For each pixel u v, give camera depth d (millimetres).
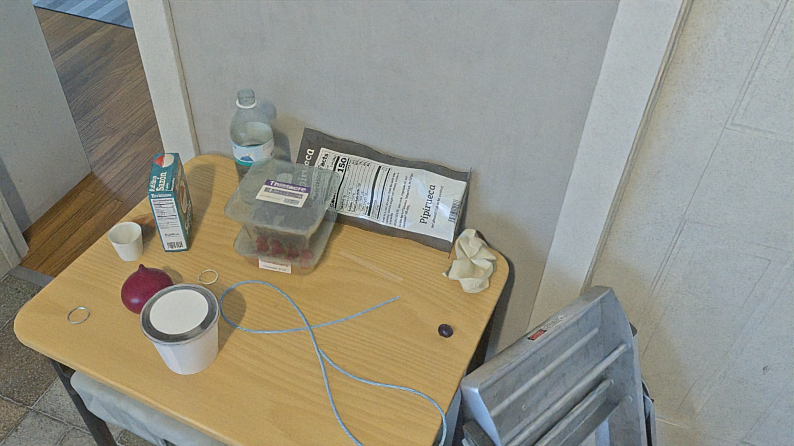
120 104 2629
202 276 990
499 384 930
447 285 999
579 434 1090
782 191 988
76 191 2244
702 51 896
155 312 827
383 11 915
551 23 844
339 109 1054
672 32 785
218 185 1142
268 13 982
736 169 991
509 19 859
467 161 1034
